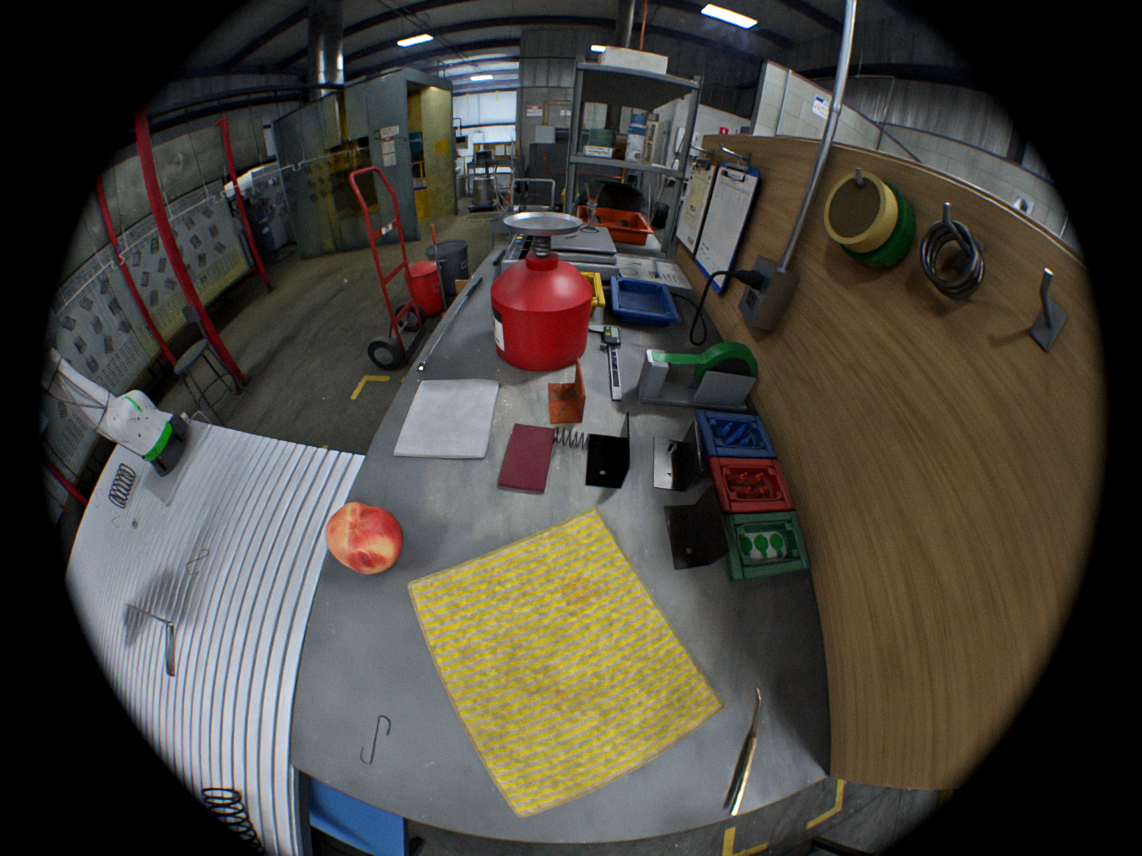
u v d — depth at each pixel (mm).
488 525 372
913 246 174
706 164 658
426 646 263
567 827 132
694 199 773
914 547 177
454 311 697
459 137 6057
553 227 426
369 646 248
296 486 464
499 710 224
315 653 221
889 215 167
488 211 4905
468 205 5313
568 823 136
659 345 657
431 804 132
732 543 347
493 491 404
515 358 548
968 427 132
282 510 424
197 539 318
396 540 298
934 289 160
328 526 267
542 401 519
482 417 477
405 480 399
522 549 351
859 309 281
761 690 238
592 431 485
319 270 3168
